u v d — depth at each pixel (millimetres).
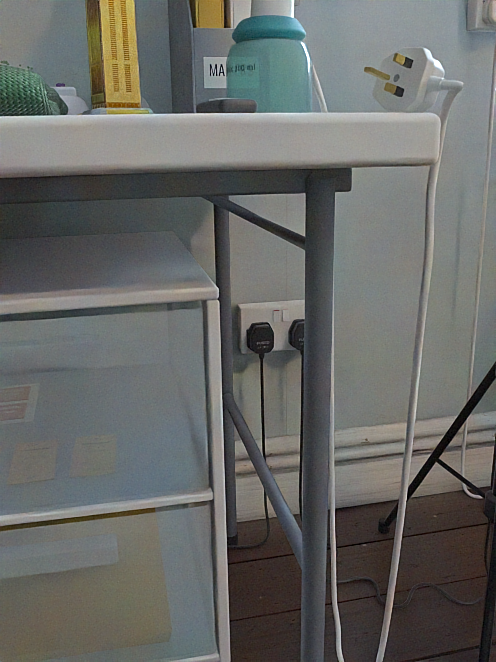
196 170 446
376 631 949
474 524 1214
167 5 972
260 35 616
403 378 1246
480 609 988
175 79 902
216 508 600
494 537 850
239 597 1029
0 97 452
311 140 452
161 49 988
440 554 1126
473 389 1289
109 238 842
